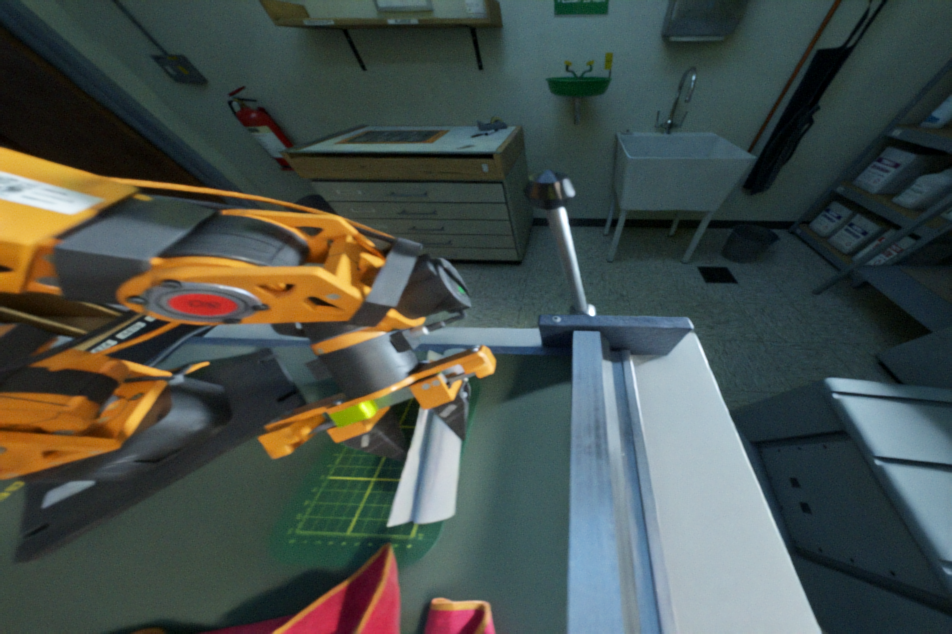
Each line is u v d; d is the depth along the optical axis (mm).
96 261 108
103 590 190
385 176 1242
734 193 1927
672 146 1556
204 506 226
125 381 224
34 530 210
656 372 350
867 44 1242
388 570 184
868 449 542
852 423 579
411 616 181
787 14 1171
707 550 224
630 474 242
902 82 1356
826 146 1631
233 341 357
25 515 215
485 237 1554
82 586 192
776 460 834
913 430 560
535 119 1563
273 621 177
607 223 2025
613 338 324
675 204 1415
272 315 150
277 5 1096
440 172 1214
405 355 220
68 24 1255
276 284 146
